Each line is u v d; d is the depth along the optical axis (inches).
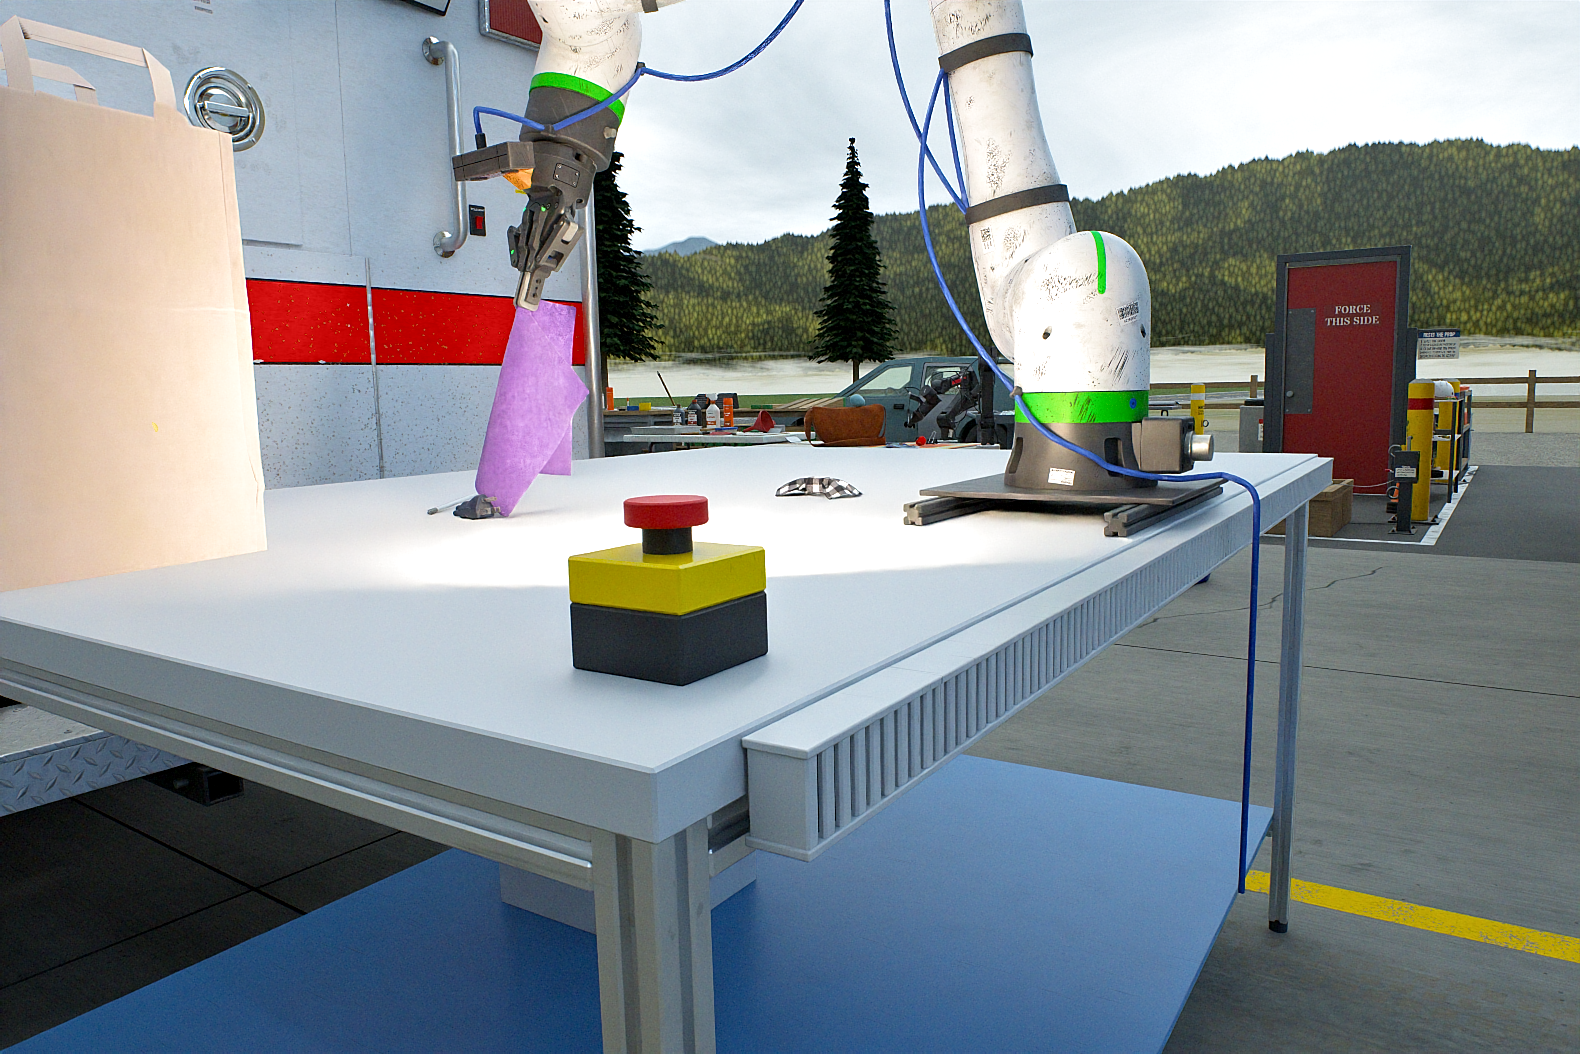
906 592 26.53
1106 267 39.95
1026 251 47.16
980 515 42.06
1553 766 107.65
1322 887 83.47
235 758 21.13
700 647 18.75
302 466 85.44
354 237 88.57
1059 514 41.81
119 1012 53.80
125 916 82.75
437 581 29.65
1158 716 128.14
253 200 80.77
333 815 102.92
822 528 39.19
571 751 15.26
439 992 55.53
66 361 30.73
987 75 46.63
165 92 32.93
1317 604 189.70
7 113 28.79
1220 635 168.33
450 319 96.96
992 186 47.42
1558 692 132.91
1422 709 127.82
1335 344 366.69
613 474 68.23
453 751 16.67
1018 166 46.97
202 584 29.98
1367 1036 64.08
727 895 65.39
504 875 65.10
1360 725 122.60
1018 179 46.97
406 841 96.57
